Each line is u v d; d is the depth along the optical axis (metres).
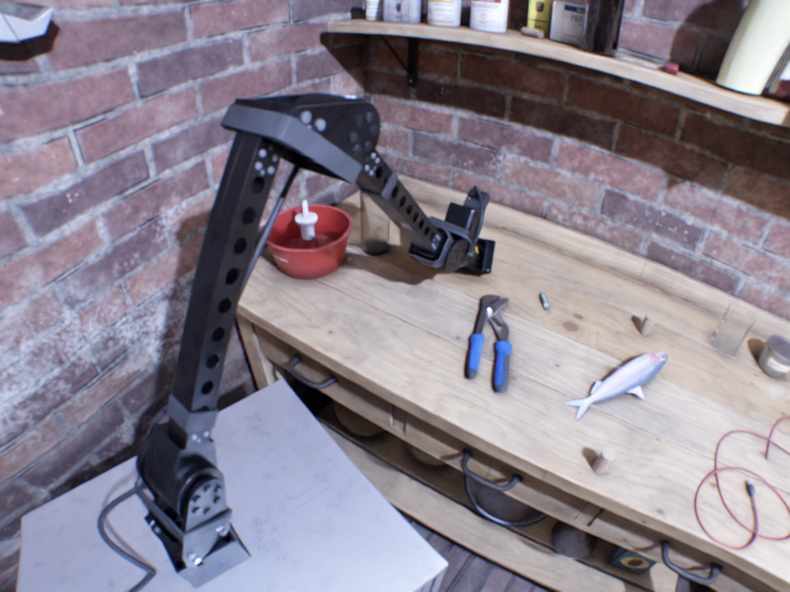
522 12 0.800
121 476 0.544
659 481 0.583
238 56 0.763
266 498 0.551
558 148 0.945
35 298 0.587
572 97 0.857
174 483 0.373
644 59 0.718
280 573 0.470
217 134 0.811
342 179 0.441
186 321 0.373
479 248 0.915
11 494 0.643
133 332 0.807
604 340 0.825
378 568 0.485
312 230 0.946
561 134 0.921
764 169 0.685
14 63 0.459
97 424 0.778
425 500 1.258
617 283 0.970
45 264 0.586
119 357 0.794
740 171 0.717
